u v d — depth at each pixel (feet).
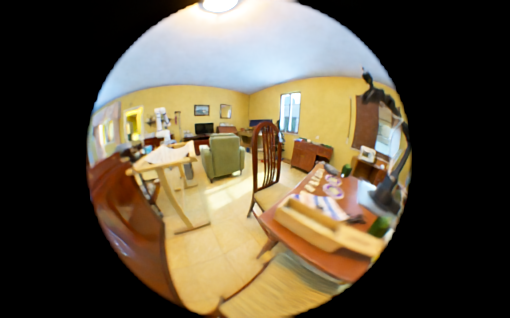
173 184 4.164
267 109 9.980
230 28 1.249
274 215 0.728
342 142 4.390
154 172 4.883
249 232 2.359
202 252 1.462
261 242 2.002
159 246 0.912
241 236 2.199
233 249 1.748
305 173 6.452
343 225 0.327
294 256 1.399
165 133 5.037
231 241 1.997
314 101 5.434
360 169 3.228
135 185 1.077
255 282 0.421
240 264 1.314
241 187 4.768
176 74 4.169
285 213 0.584
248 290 0.300
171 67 3.016
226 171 5.024
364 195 0.609
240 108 12.008
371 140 2.329
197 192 3.979
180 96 6.822
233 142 4.735
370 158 2.246
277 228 0.591
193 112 8.507
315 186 1.127
